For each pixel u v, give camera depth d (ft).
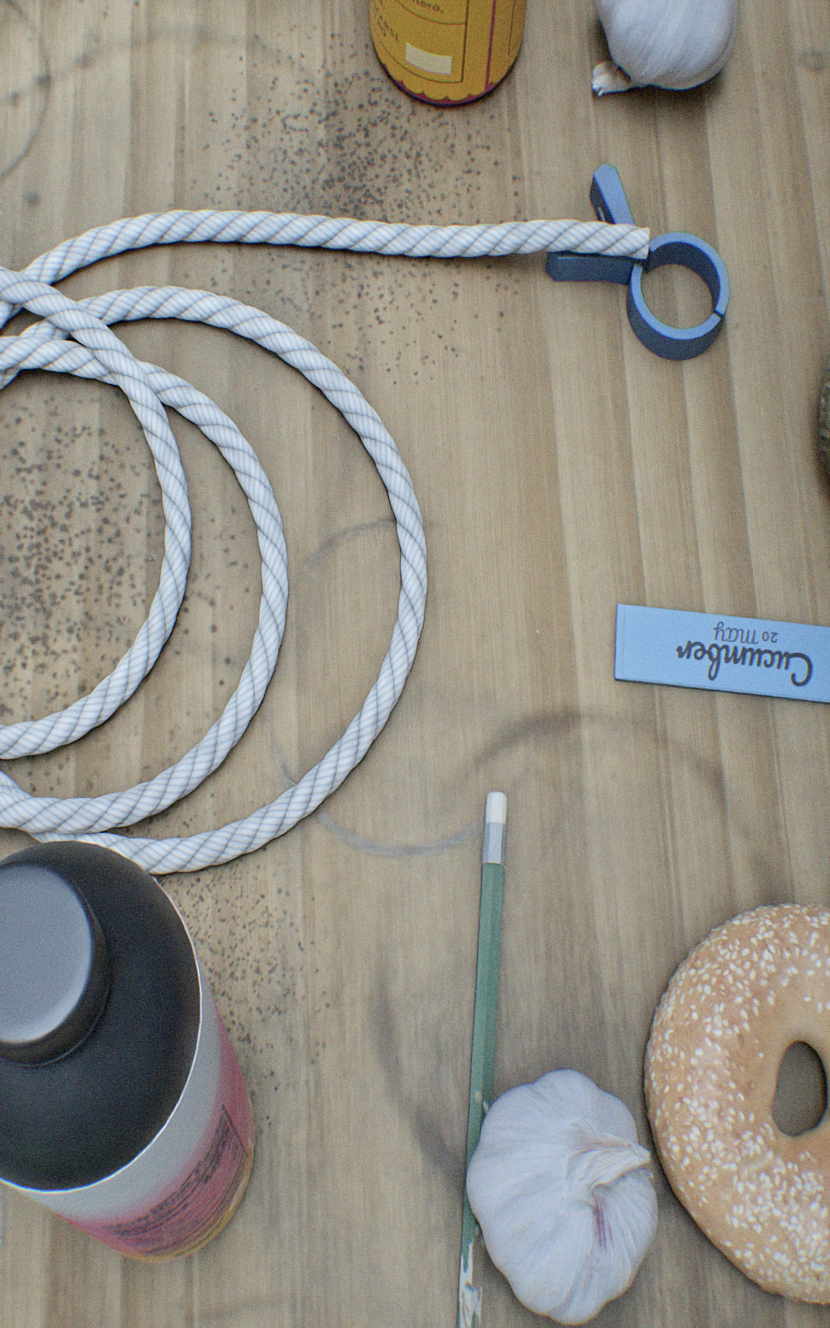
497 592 1.700
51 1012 0.882
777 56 1.892
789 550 1.716
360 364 1.774
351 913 1.602
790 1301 1.504
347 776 1.642
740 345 1.785
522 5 1.794
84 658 1.675
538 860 1.619
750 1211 1.445
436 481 1.735
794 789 1.642
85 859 1.004
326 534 1.717
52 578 1.700
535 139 1.857
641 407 1.762
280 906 1.604
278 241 1.796
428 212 1.828
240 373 1.769
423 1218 1.521
